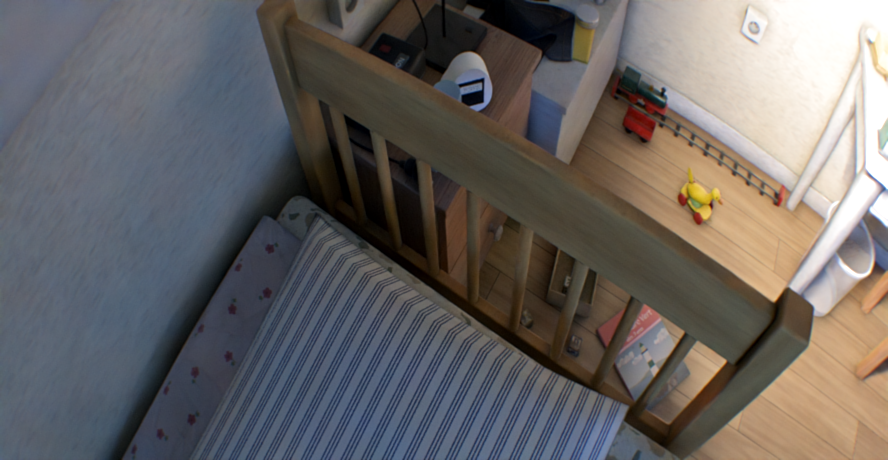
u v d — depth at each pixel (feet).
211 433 2.303
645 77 5.794
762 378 1.924
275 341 2.478
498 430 2.249
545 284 4.945
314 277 2.636
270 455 2.206
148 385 2.919
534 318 4.806
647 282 2.122
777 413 4.235
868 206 3.067
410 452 2.202
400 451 2.205
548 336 4.727
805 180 4.803
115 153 2.171
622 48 5.774
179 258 2.867
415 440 2.226
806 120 4.628
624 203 1.994
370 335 2.458
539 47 4.266
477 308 3.323
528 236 2.476
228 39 2.615
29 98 1.549
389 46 3.452
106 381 2.546
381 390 2.329
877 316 4.534
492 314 3.296
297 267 2.704
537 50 3.659
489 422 2.265
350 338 2.449
